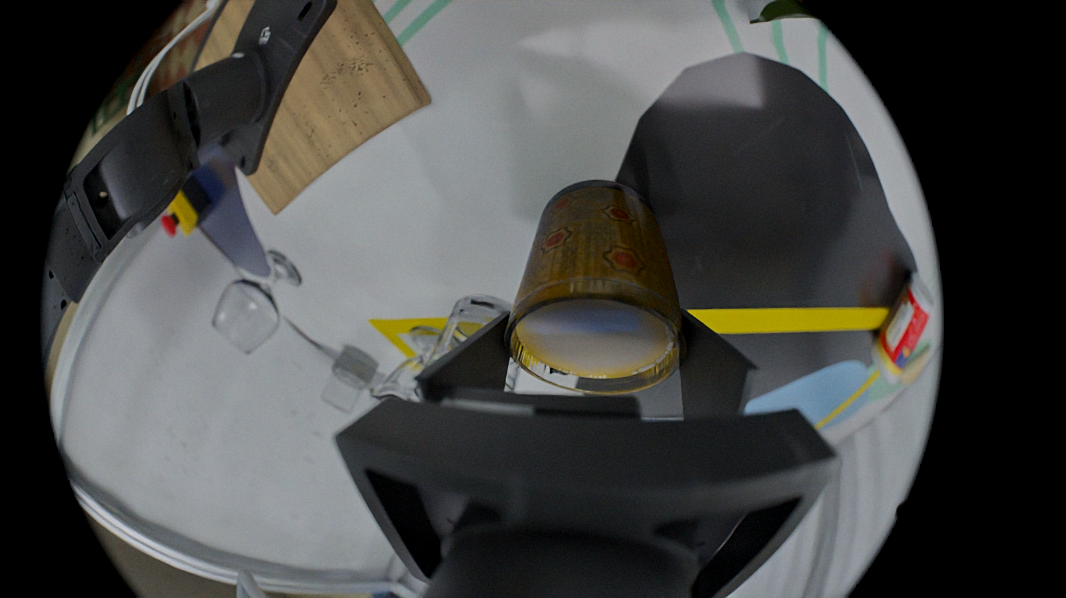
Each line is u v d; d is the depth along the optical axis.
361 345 0.461
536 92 0.106
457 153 0.148
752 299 0.155
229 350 0.379
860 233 0.057
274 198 0.191
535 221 0.176
